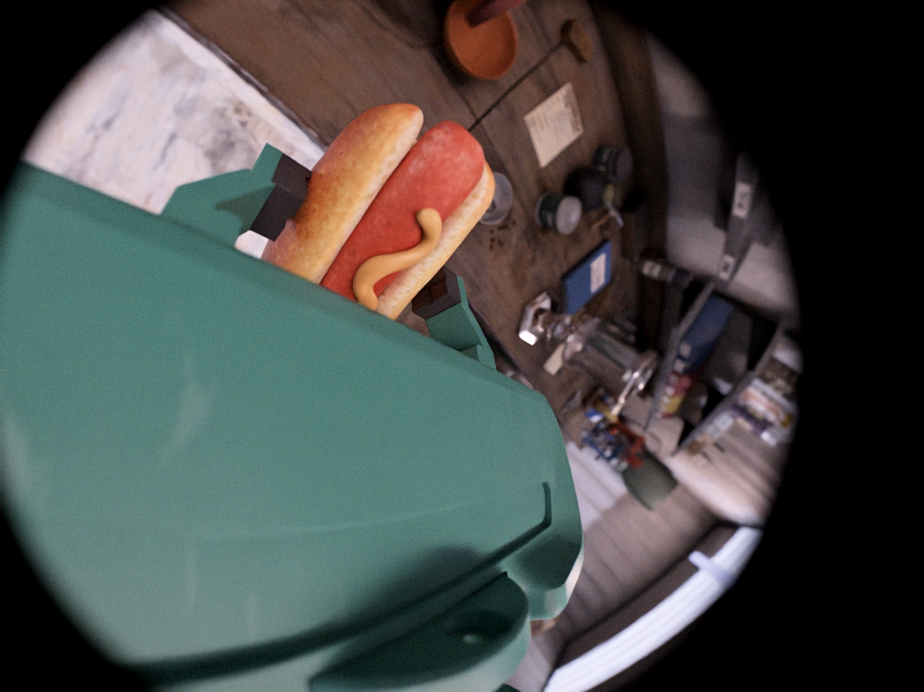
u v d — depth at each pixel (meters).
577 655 1.848
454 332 0.109
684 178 0.465
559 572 0.059
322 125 0.306
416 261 0.072
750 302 0.504
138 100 0.645
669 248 0.674
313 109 0.291
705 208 0.465
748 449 0.875
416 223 0.066
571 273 0.636
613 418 1.159
